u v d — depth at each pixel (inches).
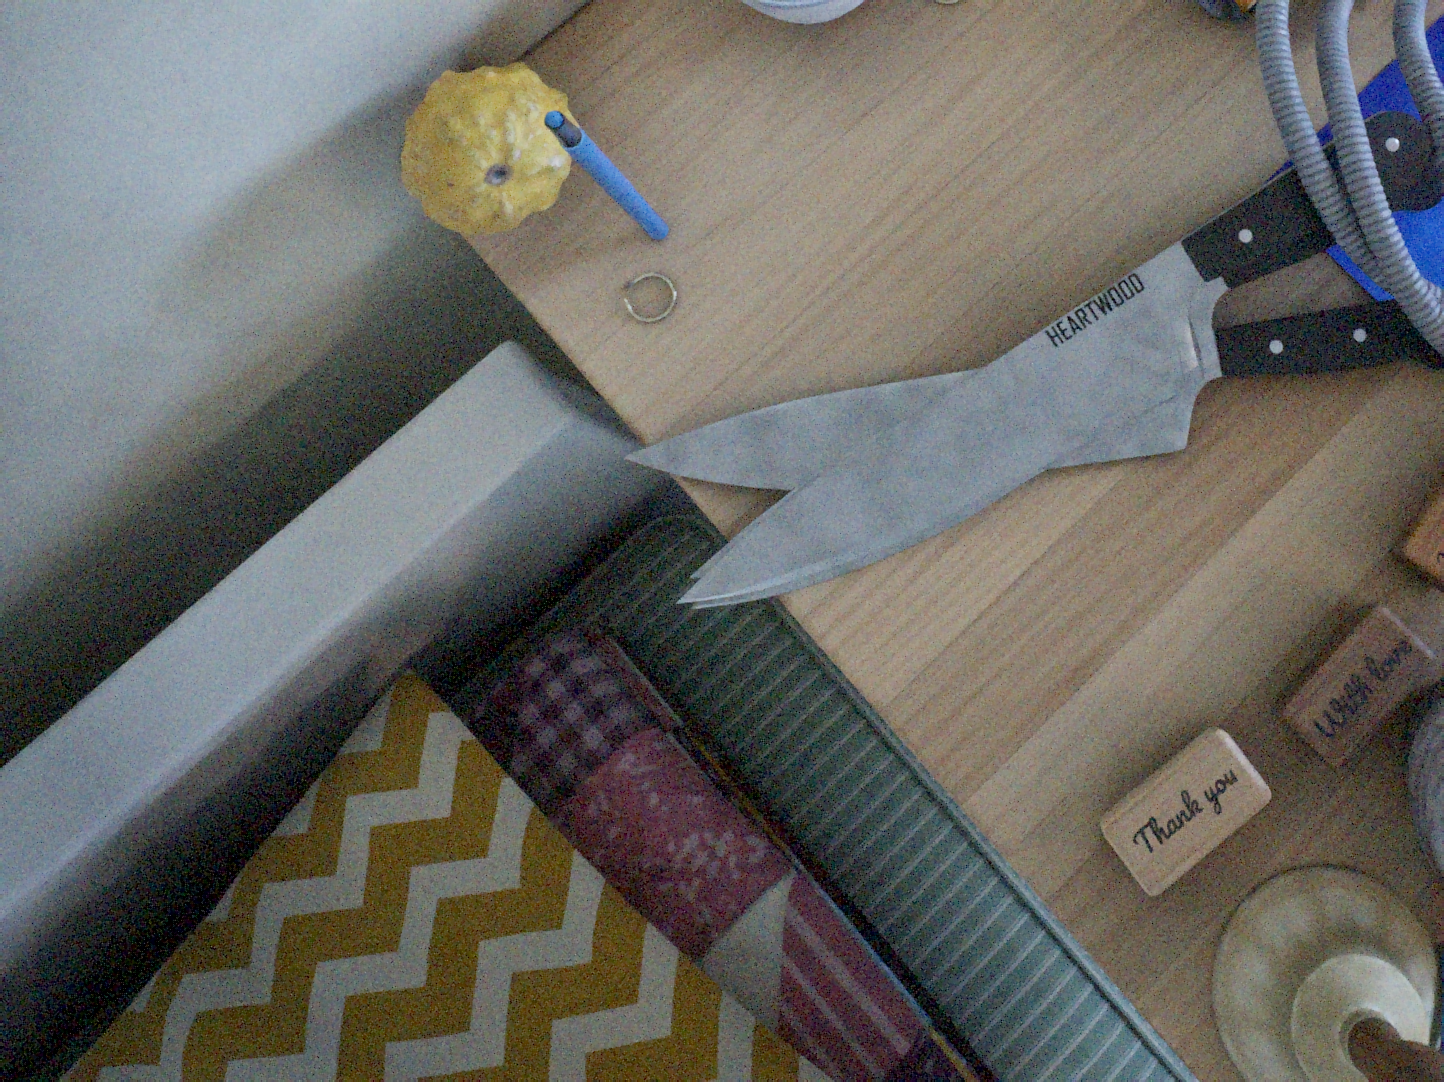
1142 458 22.56
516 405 24.98
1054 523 22.30
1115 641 21.83
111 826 23.43
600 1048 23.92
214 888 32.69
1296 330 22.54
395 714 26.56
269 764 28.63
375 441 32.08
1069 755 21.39
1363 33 24.48
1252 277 22.41
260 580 24.20
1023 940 31.59
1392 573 22.08
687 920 27.54
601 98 24.20
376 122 22.86
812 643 33.53
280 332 25.56
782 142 23.98
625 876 27.66
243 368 25.56
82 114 18.07
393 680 30.59
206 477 27.60
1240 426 22.69
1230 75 24.28
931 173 23.83
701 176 23.83
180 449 26.08
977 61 24.36
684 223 23.61
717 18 24.59
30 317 20.28
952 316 23.18
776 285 23.33
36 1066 33.04
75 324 21.14
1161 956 20.66
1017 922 31.72
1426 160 22.09
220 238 22.15
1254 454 22.58
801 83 24.26
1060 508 22.36
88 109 18.09
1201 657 21.76
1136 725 21.50
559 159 21.95
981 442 22.03
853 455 21.91
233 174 21.20
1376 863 20.98
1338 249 23.43
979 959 31.39
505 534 28.59
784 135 24.02
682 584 33.56
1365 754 21.38
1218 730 20.57
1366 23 24.53
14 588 25.50
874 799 32.28
